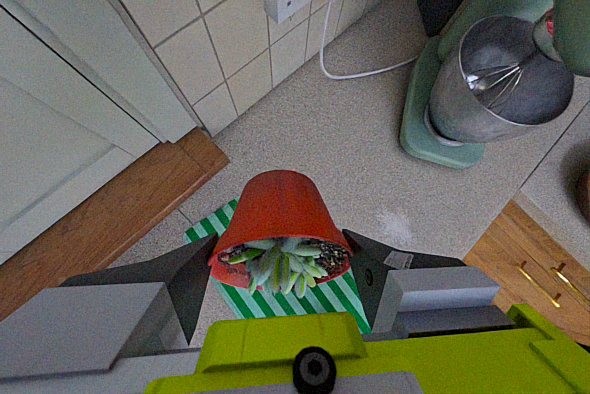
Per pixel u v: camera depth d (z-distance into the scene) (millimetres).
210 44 314
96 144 319
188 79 330
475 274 81
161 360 52
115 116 302
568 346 66
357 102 531
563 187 550
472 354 65
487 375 60
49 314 61
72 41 203
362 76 544
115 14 211
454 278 79
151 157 391
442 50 505
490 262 889
